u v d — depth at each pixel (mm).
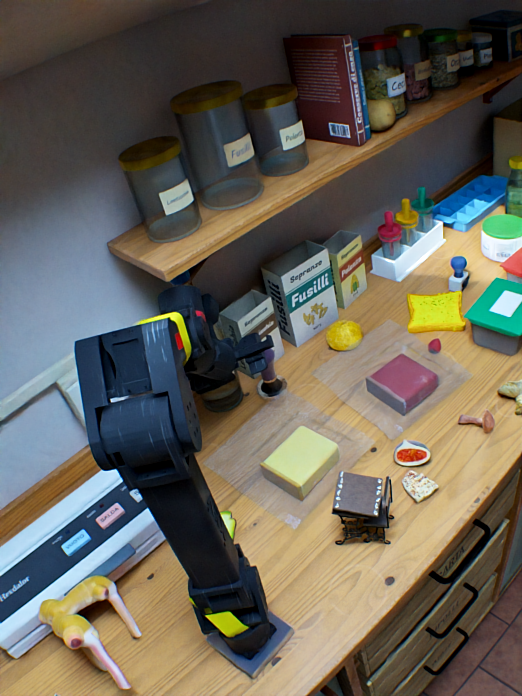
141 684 671
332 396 1003
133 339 485
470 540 929
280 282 1027
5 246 749
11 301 786
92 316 890
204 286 1024
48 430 911
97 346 472
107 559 767
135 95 790
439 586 917
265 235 1077
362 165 1187
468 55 1108
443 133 1345
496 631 1402
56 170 757
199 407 1052
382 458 877
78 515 829
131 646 717
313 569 758
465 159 1457
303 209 1118
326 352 1095
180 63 816
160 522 519
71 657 715
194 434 472
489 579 1239
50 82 698
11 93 669
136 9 662
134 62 767
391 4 1056
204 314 796
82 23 606
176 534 532
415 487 802
